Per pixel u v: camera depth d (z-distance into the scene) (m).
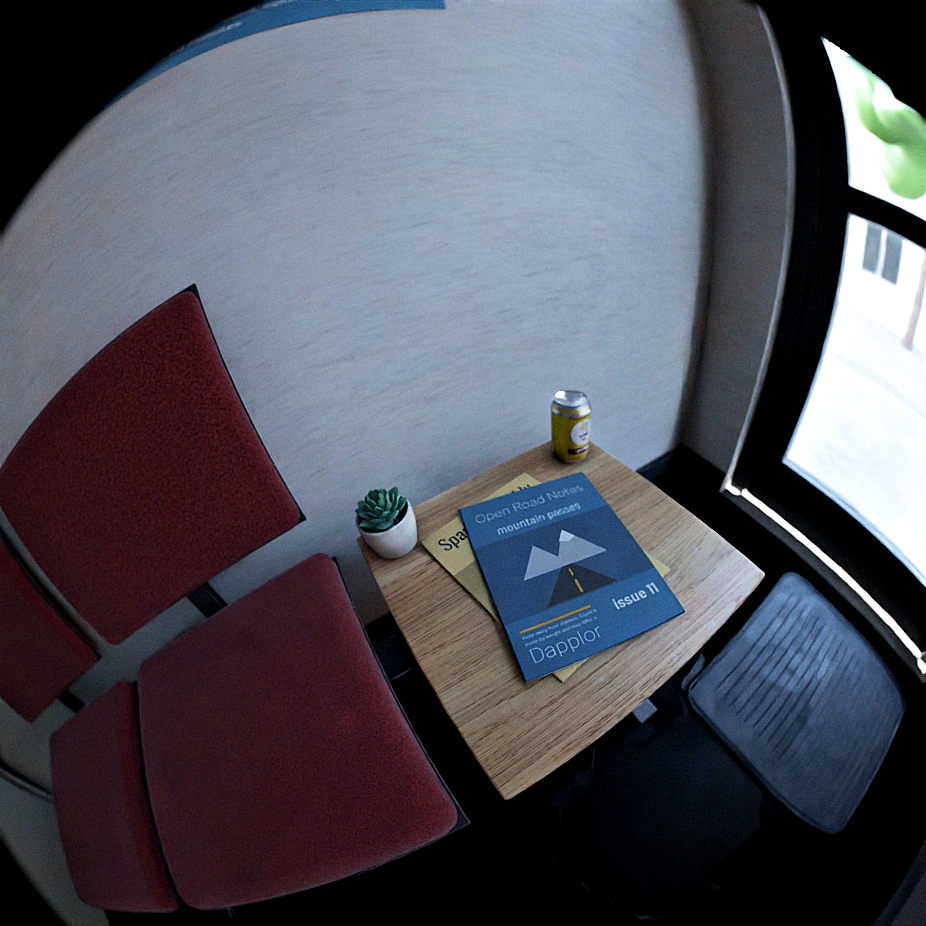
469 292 0.481
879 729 0.508
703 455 1.100
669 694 0.725
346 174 0.267
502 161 0.342
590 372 0.728
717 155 0.433
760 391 0.838
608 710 0.356
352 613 0.451
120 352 0.204
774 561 0.909
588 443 0.600
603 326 0.662
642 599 0.429
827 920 0.227
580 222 0.474
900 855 0.235
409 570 0.506
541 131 0.319
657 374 0.856
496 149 0.323
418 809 0.275
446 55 0.162
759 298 0.639
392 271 0.399
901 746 0.450
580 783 0.627
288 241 0.293
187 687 0.358
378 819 0.267
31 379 0.129
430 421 0.599
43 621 0.218
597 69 0.227
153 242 0.176
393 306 0.436
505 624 0.428
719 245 0.631
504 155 0.335
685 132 0.372
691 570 0.458
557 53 0.189
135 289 0.198
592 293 0.594
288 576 0.474
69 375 0.183
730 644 0.769
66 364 0.171
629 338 0.722
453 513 0.571
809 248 0.464
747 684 0.697
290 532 0.564
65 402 0.173
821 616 0.762
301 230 0.293
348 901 0.454
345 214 0.308
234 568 0.529
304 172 0.236
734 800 0.536
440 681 0.397
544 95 0.263
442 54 0.158
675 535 0.499
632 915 0.413
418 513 0.579
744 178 0.433
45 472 0.180
